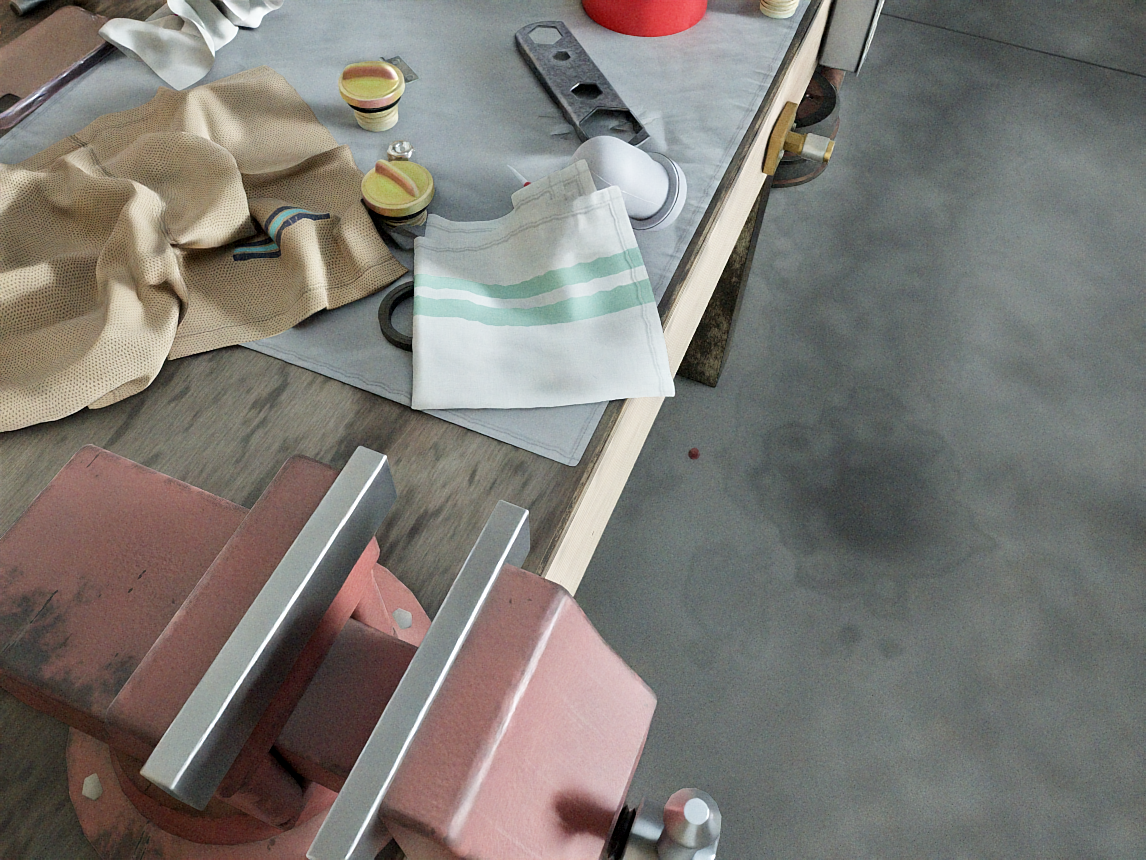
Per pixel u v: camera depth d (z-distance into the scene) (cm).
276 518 32.3
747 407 174.4
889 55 240.4
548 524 55.1
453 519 55.2
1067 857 130.4
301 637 31.8
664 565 155.2
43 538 38.5
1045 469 167.7
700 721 140.4
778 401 175.4
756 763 137.0
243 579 31.0
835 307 189.4
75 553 38.1
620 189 61.8
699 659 146.0
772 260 196.8
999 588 154.0
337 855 25.8
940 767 137.1
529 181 72.4
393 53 81.8
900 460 168.2
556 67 78.7
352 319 63.9
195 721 27.9
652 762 136.8
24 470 56.6
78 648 35.8
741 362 180.7
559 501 56.0
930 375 179.7
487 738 28.2
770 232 201.7
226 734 28.9
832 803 133.9
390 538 54.4
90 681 35.1
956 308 189.9
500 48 82.5
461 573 30.8
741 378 178.4
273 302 64.3
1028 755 138.4
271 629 29.6
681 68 81.3
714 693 142.9
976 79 235.1
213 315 63.6
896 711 141.8
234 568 31.2
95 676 35.2
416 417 59.4
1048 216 206.3
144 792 41.3
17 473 56.4
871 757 137.8
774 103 80.5
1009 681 144.9
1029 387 178.4
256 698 30.0
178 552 38.2
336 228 66.0
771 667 145.4
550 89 77.7
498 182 72.3
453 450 58.0
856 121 224.4
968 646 148.0
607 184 61.3
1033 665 146.4
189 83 78.6
